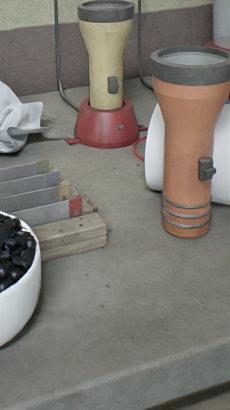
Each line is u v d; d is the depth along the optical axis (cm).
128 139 69.8
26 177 58.4
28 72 89.6
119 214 55.3
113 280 46.0
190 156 48.1
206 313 41.8
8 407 35.1
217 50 48.6
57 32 84.8
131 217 54.7
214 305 42.6
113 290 44.8
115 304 43.3
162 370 38.1
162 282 45.4
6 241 39.9
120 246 50.3
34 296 39.1
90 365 37.8
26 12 86.6
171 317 41.6
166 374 38.3
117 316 42.1
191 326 40.7
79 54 91.5
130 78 95.7
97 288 45.2
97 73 69.1
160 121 54.8
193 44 97.7
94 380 36.7
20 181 55.1
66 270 47.5
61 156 68.3
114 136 69.2
